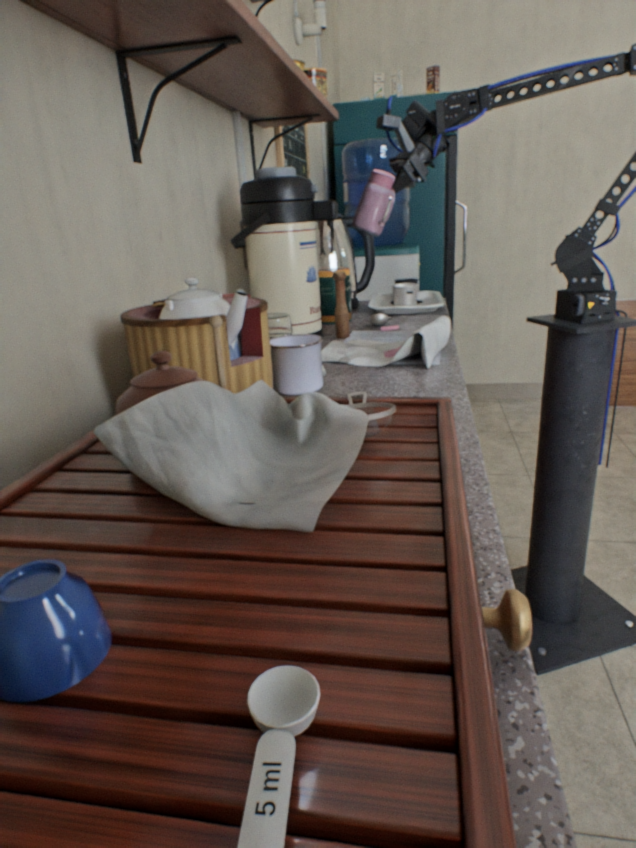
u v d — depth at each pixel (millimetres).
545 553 1445
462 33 2717
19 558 346
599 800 1062
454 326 3223
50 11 636
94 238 745
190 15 674
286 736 200
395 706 225
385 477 425
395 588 296
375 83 2430
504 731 277
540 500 1419
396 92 2388
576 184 2859
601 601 1572
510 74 2741
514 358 3227
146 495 425
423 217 2499
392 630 267
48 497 424
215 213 1176
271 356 824
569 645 1422
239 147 1294
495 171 2903
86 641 250
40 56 638
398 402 579
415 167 1236
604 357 1245
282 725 203
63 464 481
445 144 1266
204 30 728
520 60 2714
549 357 1302
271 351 820
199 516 382
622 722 1217
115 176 795
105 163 769
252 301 755
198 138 1085
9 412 594
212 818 196
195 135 1071
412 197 2478
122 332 816
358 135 2428
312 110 1308
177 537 358
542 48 2681
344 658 255
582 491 1358
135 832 184
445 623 269
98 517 393
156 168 916
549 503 1396
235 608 289
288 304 1127
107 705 240
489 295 3128
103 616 268
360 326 1318
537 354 3196
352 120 2412
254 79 993
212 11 665
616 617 1508
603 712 1244
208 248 1139
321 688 236
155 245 914
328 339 1198
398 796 190
